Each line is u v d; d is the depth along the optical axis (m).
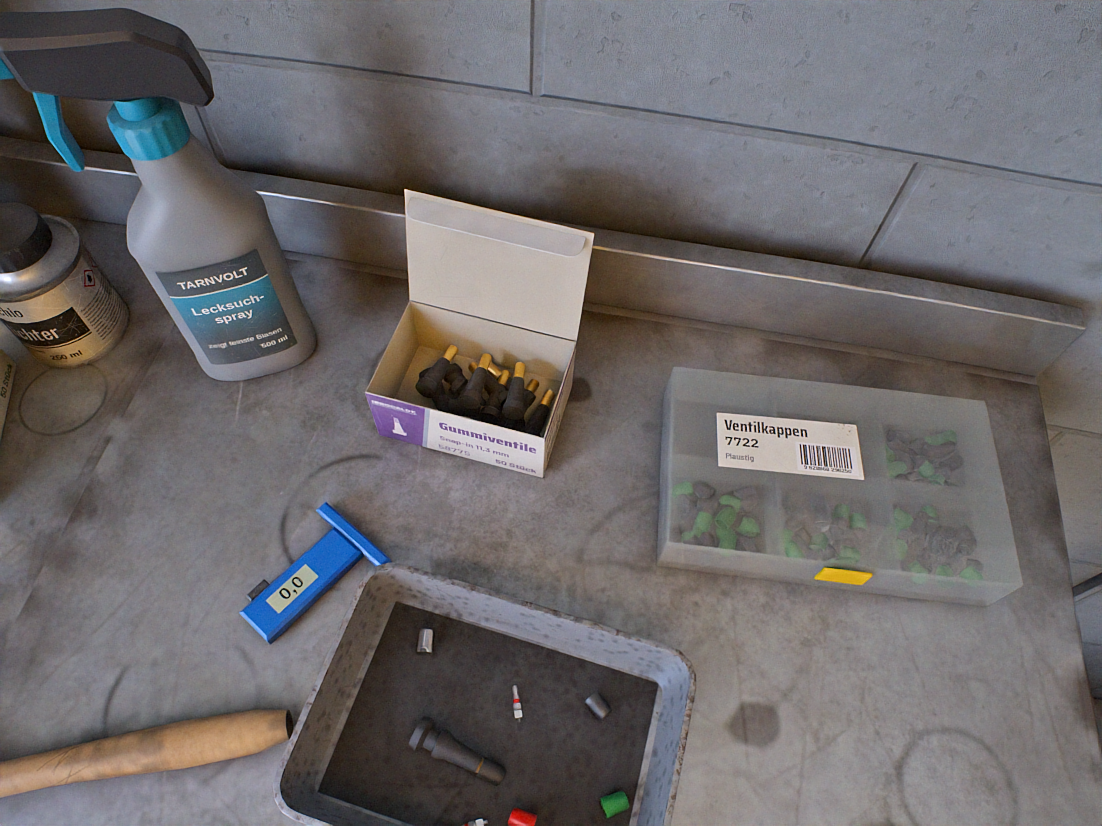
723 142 0.477
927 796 0.406
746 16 0.406
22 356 0.530
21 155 0.550
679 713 0.401
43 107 0.343
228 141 0.553
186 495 0.480
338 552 0.453
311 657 0.432
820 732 0.421
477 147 0.516
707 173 0.500
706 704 0.427
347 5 0.442
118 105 0.353
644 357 0.550
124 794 0.392
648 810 0.392
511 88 0.472
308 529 0.471
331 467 0.494
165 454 0.495
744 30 0.413
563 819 0.392
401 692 0.422
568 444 0.510
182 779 0.397
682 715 0.397
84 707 0.413
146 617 0.440
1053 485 0.507
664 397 0.532
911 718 0.427
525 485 0.492
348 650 0.417
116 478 0.485
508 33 0.440
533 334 0.493
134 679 0.422
